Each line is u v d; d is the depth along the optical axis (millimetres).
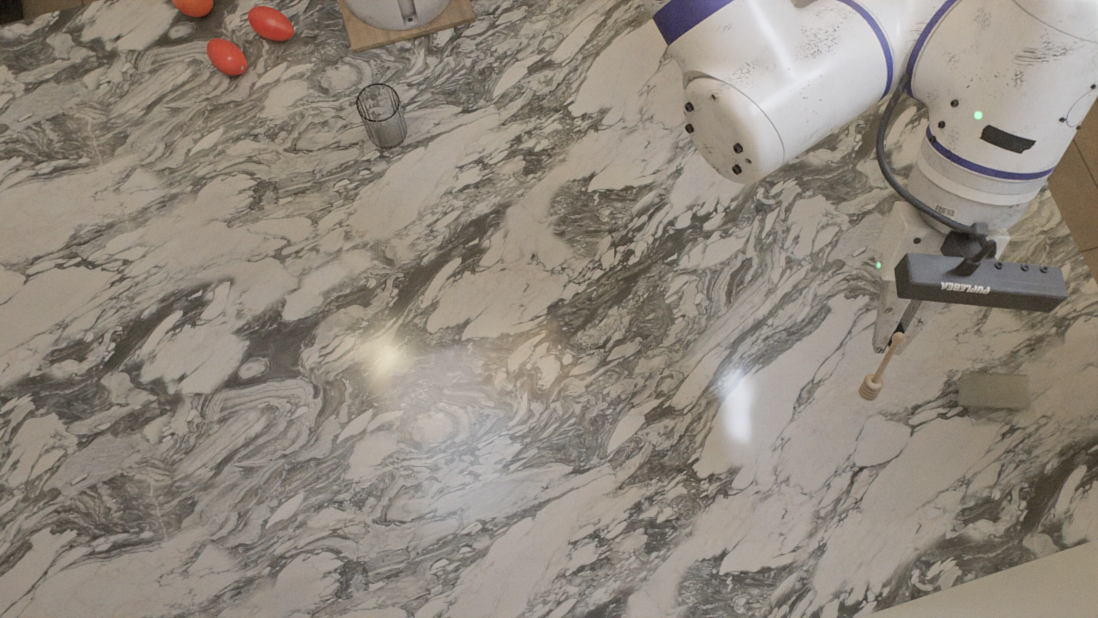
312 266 1245
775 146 620
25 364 1203
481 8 1366
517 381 1197
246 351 1209
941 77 616
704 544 1136
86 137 1302
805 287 1236
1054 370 1202
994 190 625
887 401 1190
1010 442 1174
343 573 1125
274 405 1188
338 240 1256
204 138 1302
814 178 1284
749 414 1185
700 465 1165
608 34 1353
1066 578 975
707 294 1233
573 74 1333
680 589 1120
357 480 1159
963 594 1057
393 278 1240
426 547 1135
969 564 1129
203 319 1222
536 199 1274
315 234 1258
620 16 1363
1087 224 2017
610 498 1153
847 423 1181
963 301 647
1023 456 1169
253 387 1195
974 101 598
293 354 1208
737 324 1221
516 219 1265
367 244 1254
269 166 1289
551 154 1295
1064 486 1158
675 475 1161
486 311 1226
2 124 1308
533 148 1298
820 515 1147
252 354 1208
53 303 1229
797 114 615
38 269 1243
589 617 1110
